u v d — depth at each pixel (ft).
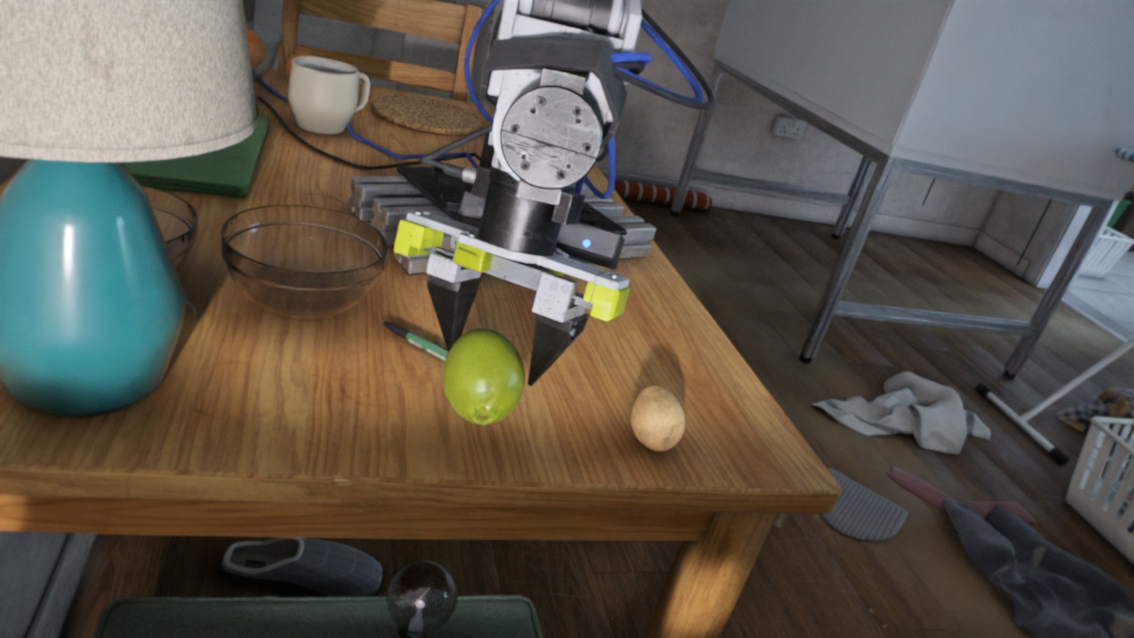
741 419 2.305
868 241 12.981
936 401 7.837
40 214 1.486
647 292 2.964
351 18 5.467
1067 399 9.105
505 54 1.471
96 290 1.549
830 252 11.970
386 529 1.996
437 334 2.338
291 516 1.909
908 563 5.759
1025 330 8.922
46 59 1.199
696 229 11.462
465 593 4.590
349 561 4.352
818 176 12.871
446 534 2.049
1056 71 7.208
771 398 2.458
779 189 11.978
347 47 9.835
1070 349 10.644
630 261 3.200
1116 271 15.238
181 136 1.373
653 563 5.167
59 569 3.730
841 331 9.344
